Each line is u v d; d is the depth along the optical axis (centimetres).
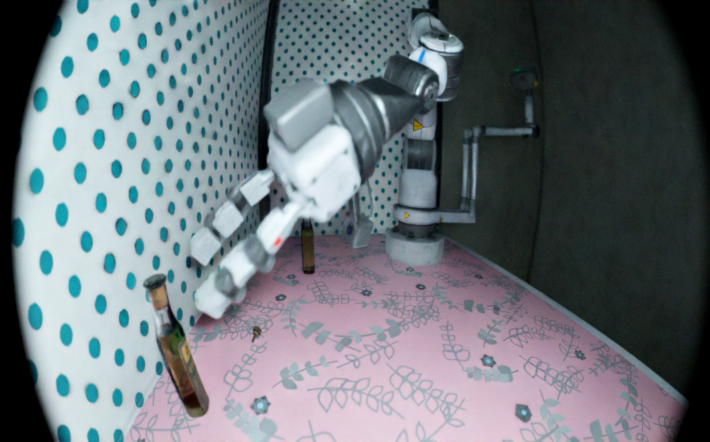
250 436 11.7
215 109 27.5
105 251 8.0
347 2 51.6
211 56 22.8
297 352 21.4
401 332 25.5
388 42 57.2
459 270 42.8
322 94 10.6
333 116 11.7
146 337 12.1
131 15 5.9
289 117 10.0
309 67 54.3
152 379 11.5
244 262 10.8
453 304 31.0
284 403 15.3
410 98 14.6
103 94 5.8
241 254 10.7
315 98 10.4
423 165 44.9
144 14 7.4
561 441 8.4
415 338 24.4
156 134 14.2
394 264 45.8
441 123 63.1
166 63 13.3
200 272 24.9
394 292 34.8
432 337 24.4
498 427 12.2
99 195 7.2
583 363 14.3
